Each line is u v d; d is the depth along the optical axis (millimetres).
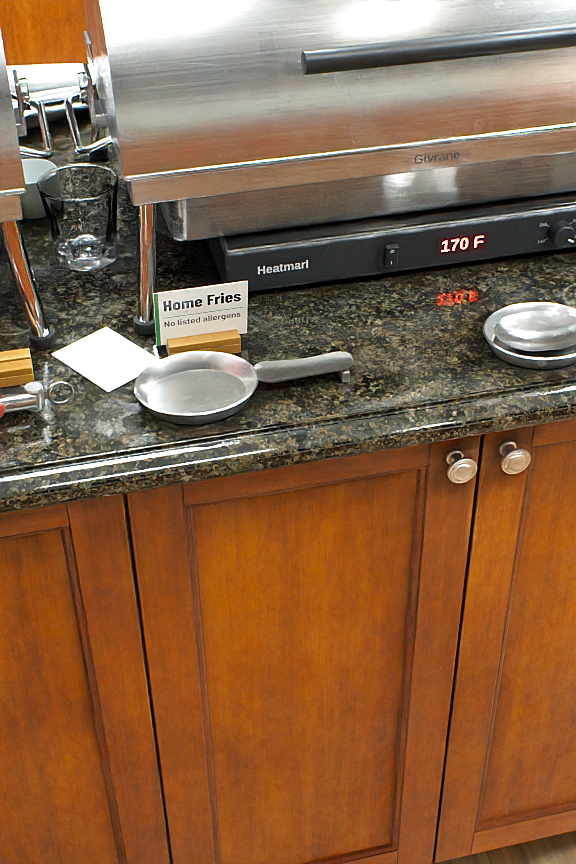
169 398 1087
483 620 1317
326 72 1039
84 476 1019
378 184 1209
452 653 1339
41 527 1084
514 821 1592
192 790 1376
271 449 1048
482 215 1240
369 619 1281
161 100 1057
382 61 1042
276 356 1146
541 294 1230
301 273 1223
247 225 1201
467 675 1371
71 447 1038
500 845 1617
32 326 1147
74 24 3084
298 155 1112
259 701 1320
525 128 1153
